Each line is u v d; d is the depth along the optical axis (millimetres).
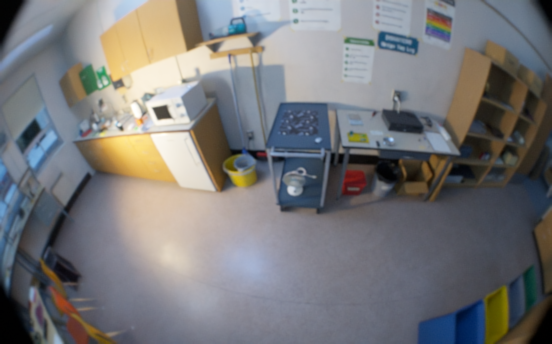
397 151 1297
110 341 442
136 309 1065
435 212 1576
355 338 927
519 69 610
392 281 1203
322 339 968
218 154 2007
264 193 2037
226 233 1713
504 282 650
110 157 2072
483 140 1473
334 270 1374
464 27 807
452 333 447
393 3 956
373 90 1566
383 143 1342
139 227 1765
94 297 1005
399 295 1098
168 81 1785
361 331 960
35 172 1150
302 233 1661
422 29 1024
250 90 1786
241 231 1722
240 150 2376
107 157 2094
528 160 1058
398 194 1816
